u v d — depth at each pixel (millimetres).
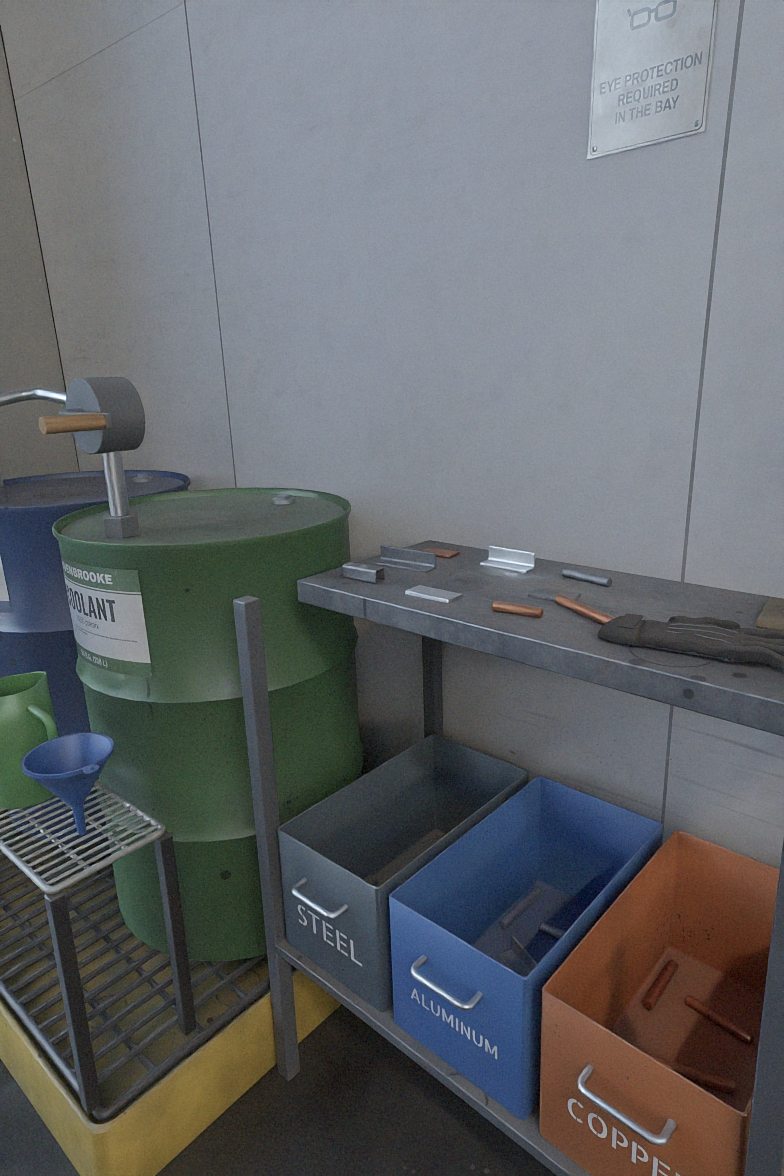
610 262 1187
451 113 1312
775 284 1044
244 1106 1417
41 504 1735
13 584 1690
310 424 1747
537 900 1444
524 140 1236
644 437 1217
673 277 1130
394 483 1613
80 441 1327
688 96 1062
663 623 955
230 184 1731
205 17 1656
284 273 1683
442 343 1440
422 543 1508
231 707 1347
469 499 1486
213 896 1457
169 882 1261
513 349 1339
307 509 1574
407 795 1570
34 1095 1408
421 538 1599
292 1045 1447
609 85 1127
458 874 1266
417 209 1405
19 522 1645
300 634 1382
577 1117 966
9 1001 1453
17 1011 1430
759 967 1222
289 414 1788
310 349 1687
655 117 1095
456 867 1257
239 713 1355
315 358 1683
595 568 1288
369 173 1460
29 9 2097
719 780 1276
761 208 1035
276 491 1779
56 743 1243
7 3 2161
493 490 1442
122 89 1912
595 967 1079
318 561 1386
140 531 1413
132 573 1269
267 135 1617
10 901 1723
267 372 1805
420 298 1449
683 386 1157
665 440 1196
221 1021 1384
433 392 1482
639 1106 891
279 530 1382
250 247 1738
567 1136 987
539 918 1398
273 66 1559
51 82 2115
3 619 1726
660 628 941
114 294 2171
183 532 1393
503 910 1413
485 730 1610
